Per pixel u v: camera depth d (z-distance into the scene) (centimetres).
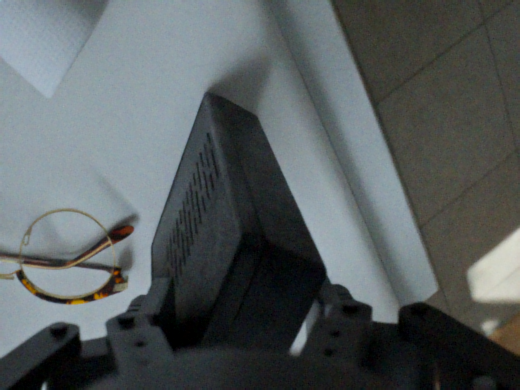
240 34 24.7
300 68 27.7
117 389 5.1
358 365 10.6
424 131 126.7
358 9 112.4
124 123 25.1
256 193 17.5
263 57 25.3
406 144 127.1
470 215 139.2
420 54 119.0
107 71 24.0
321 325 11.9
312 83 28.2
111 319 14.2
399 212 32.3
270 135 26.8
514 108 129.6
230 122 22.5
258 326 15.9
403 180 130.7
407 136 126.3
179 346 17.8
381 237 32.7
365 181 31.0
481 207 139.0
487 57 122.6
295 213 18.0
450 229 139.5
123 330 13.5
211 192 19.2
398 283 34.4
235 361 5.2
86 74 23.9
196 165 22.6
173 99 25.2
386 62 118.2
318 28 27.1
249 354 5.4
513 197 140.2
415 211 134.9
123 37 23.6
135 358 10.6
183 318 18.3
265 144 22.8
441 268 143.8
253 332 15.9
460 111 126.7
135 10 23.3
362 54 116.4
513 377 9.9
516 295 154.8
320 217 29.2
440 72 121.7
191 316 17.4
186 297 18.6
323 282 15.8
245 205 16.4
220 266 16.0
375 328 14.4
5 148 24.3
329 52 27.7
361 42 115.3
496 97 127.3
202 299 16.8
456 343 11.7
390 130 124.8
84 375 13.2
